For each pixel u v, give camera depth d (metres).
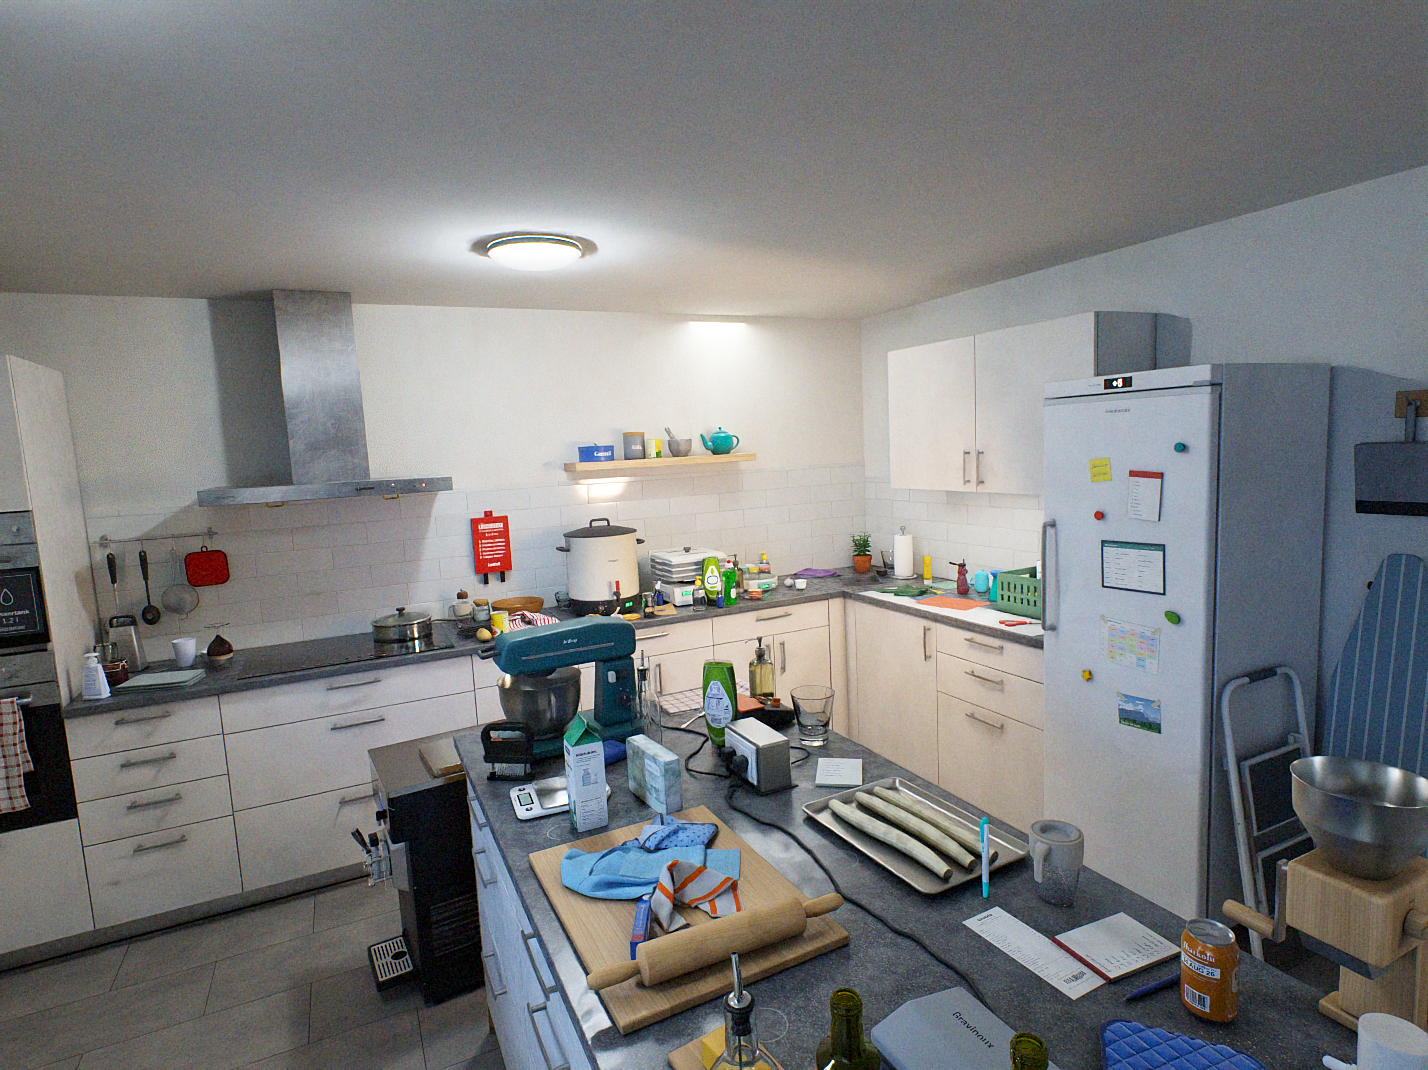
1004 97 1.656
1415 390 2.323
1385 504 2.381
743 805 1.703
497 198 2.146
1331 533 2.569
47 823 2.679
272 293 3.195
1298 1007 1.047
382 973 2.442
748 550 4.467
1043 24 1.365
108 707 2.700
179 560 3.267
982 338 3.371
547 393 3.893
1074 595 2.718
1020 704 3.055
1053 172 2.159
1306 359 2.585
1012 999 1.086
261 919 2.942
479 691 3.275
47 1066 2.267
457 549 3.758
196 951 2.768
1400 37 1.482
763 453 4.466
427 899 2.364
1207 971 1.013
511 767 1.892
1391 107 1.821
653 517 4.193
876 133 1.817
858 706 4.046
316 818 3.040
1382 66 1.602
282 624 3.455
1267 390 2.351
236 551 3.355
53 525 2.767
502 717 3.328
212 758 2.868
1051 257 3.238
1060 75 1.566
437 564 3.723
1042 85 1.608
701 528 4.324
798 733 2.105
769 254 2.941
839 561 4.755
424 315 3.612
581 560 3.637
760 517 4.484
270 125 1.618
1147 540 2.453
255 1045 2.305
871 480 4.725
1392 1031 0.737
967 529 4.041
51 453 2.824
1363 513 2.484
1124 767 2.606
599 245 2.691
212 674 3.006
